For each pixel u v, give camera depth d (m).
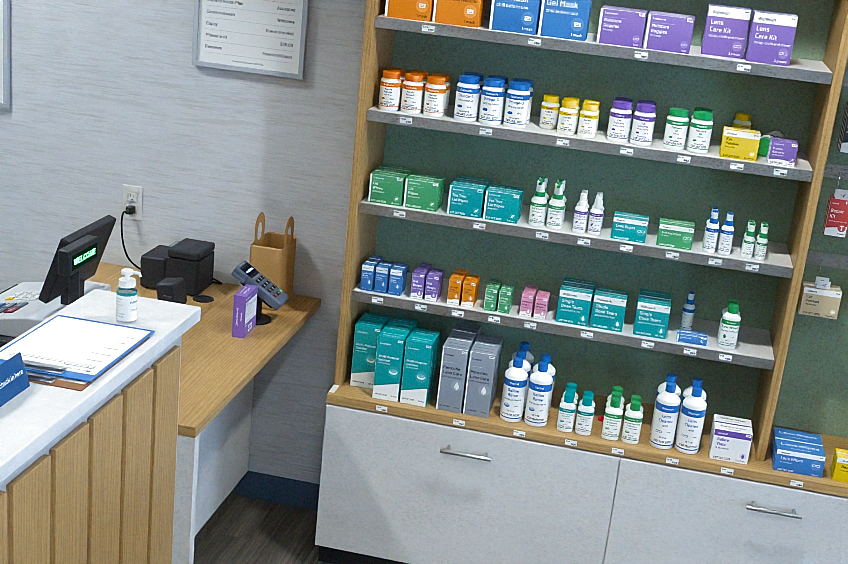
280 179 3.890
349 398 3.635
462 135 3.707
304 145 3.841
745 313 3.679
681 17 3.242
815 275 3.603
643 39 3.380
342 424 3.662
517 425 3.567
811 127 3.457
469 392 3.582
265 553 3.902
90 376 2.405
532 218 3.483
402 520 3.710
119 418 2.583
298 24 3.723
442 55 3.652
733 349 3.472
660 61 3.263
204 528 3.939
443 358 3.569
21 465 2.119
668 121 3.337
